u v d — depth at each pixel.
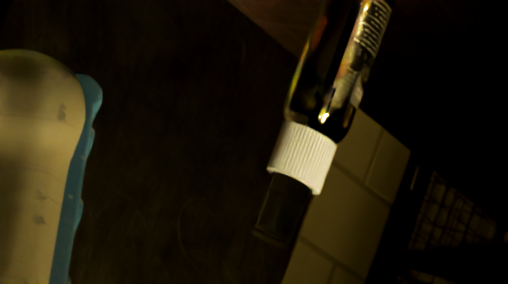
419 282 3.614
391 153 3.717
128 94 2.013
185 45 2.078
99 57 1.967
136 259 2.067
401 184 3.764
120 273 2.048
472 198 0.828
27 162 0.124
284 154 0.520
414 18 0.575
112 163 2.009
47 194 0.123
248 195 2.215
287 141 0.521
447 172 0.796
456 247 3.980
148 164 2.058
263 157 2.227
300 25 0.656
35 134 0.126
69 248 0.122
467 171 0.773
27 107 0.127
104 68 1.976
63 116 0.128
